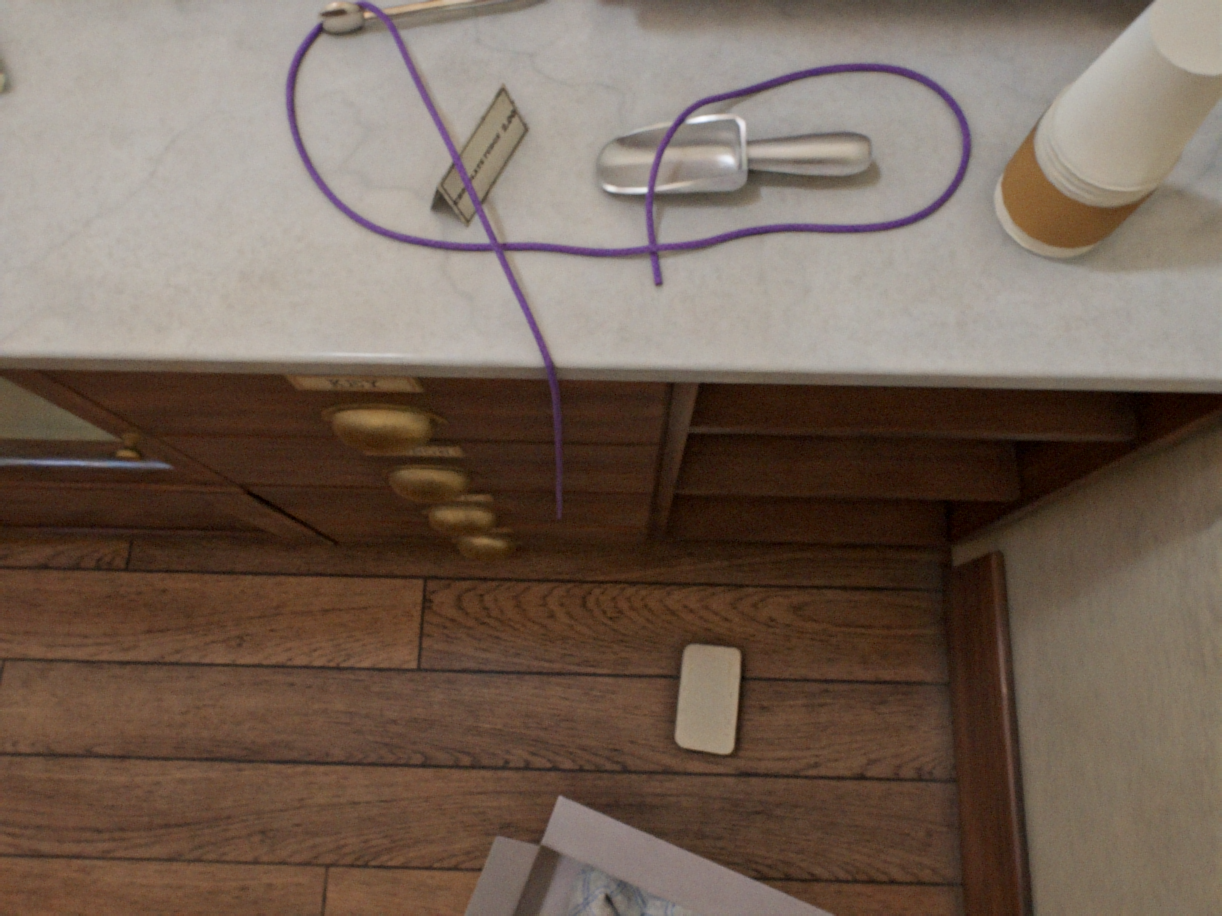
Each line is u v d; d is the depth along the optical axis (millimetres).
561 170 608
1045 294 581
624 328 579
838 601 1423
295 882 1332
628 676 1399
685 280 587
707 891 1204
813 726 1376
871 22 634
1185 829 829
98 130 622
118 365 595
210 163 614
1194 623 823
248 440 812
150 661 1415
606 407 695
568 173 608
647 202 582
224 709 1395
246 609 1434
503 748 1375
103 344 582
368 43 636
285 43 637
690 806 1350
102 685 1407
